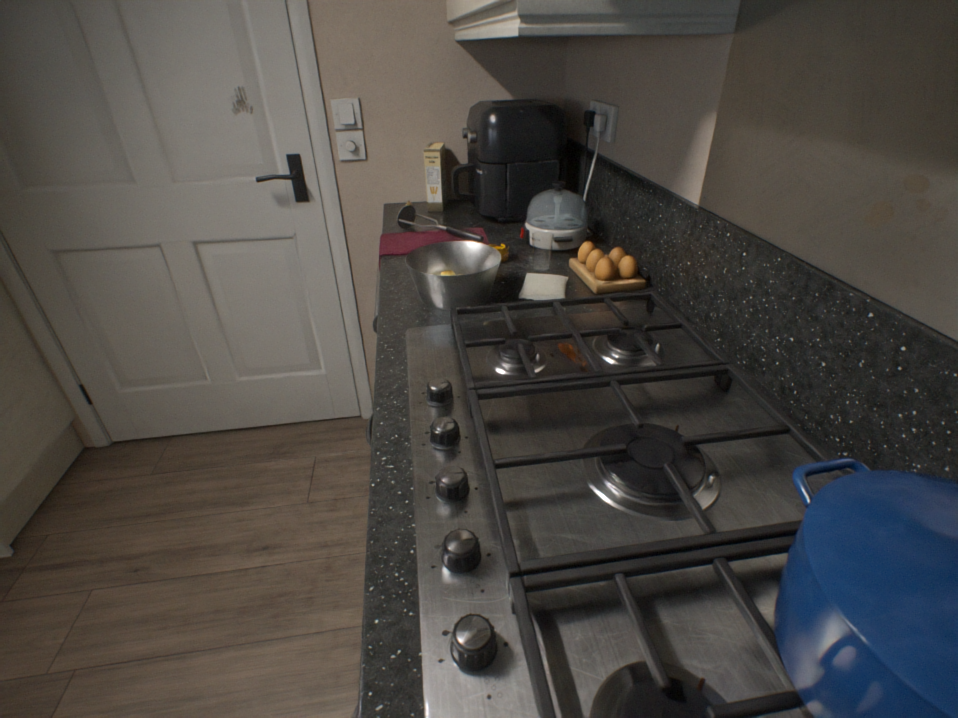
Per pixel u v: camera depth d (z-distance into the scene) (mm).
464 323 974
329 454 2007
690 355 865
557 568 476
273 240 1767
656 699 393
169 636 1394
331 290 1882
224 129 1561
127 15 1389
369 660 449
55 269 1695
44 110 1467
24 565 1592
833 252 651
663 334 928
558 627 466
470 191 1618
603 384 733
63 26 1376
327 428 2144
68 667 1327
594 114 1355
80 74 1436
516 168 1436
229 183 1640
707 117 896
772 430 634
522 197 1483
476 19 1095
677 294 1027
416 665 445
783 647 389
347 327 1957
